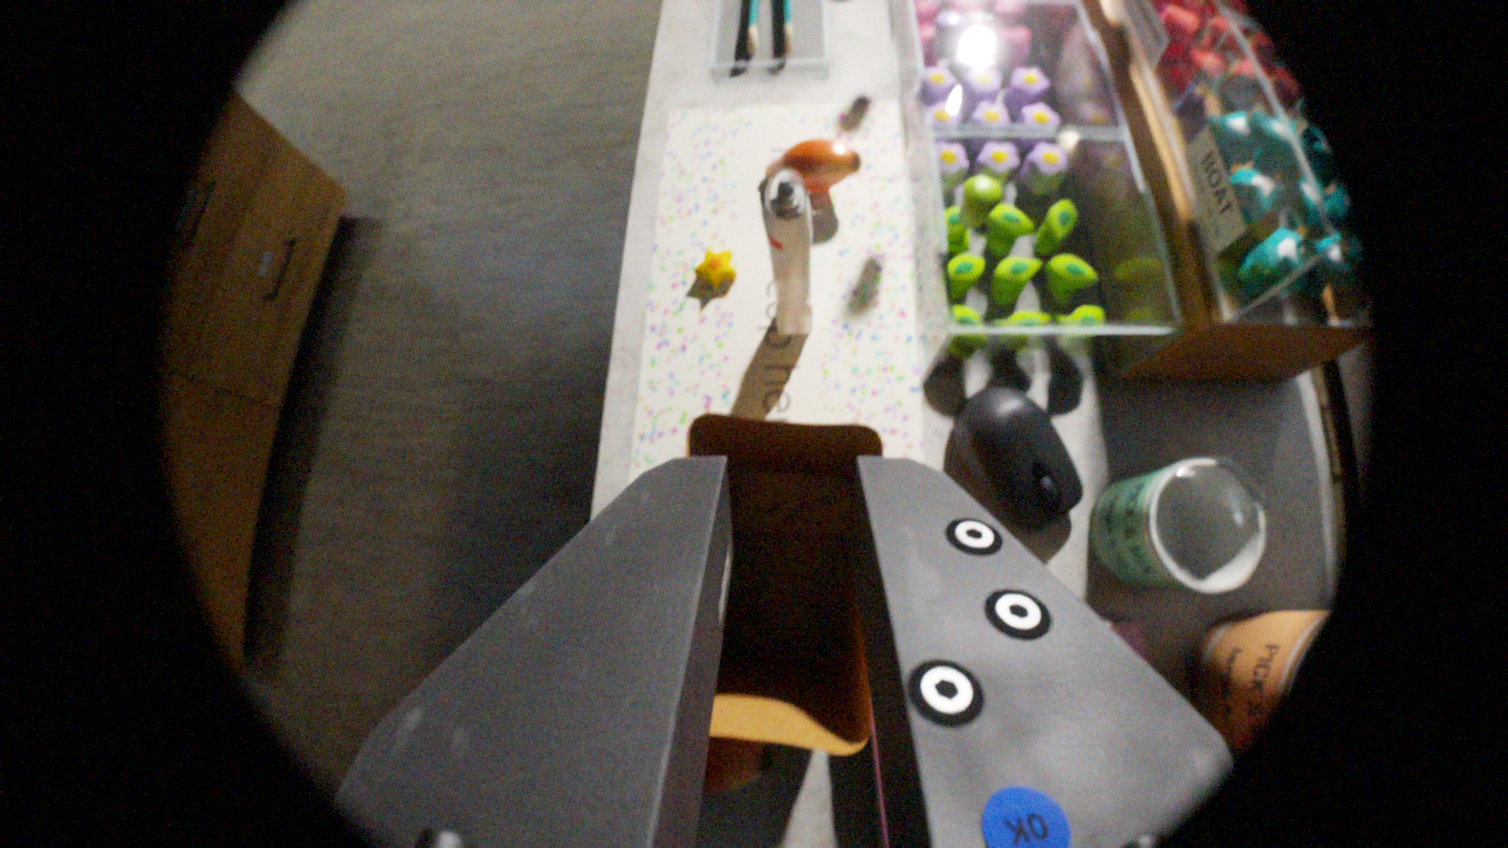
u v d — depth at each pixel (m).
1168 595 0.309
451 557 1.232
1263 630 0.253
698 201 0.430
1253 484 0.324
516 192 1.561
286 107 1.853
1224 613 0.301
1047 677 0.056
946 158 0.386
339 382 1.413
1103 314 0.371
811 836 0.286
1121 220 0.346
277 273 1.278
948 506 0.085
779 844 0.286
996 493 0.319
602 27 1.769
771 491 0.352
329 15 2.047
